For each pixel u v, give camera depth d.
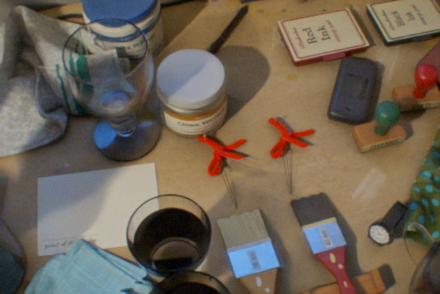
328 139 0.729
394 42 0.800
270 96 0.765
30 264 0.645
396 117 0.667
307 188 0.694
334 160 0.713
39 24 0.781
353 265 0.642
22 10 0.780
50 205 0.683
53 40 0.784
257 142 0.728
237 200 0.687
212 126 0.720
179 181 0.701
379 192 0.689
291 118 0.746
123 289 0.583
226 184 0.698
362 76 0.757
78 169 0.710
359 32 0.802
